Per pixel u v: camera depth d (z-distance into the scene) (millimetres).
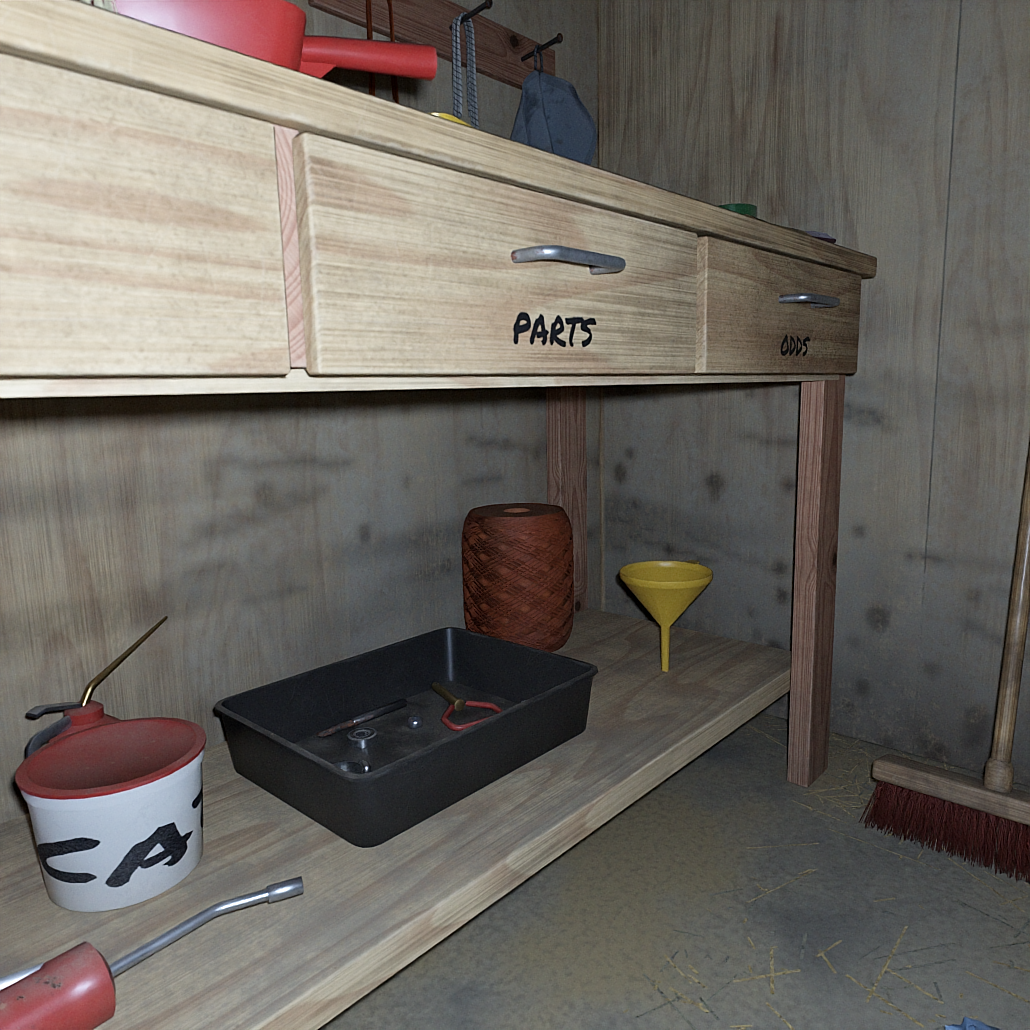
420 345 543
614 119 1633
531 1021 832
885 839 1148
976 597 1297
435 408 1391
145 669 1050
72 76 370
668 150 1561
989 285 1225
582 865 1101
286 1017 603
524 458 1581
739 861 1103
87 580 986
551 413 1553
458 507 1456
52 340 374
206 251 425
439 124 548
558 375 716
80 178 377
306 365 500
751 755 1415
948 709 1351
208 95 428
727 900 1020
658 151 1576
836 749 1431
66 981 562
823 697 1309
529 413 1580
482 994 871
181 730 816
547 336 642
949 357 1276
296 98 465
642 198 738
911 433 1330
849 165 1339
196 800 772
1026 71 1157
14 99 354
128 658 1032
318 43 571
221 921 702
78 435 962
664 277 764
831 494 1250
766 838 1157
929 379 1301
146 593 1042
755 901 1016
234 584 1135
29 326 366
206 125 419
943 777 1092
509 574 1335
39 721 959
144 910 719
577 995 866
